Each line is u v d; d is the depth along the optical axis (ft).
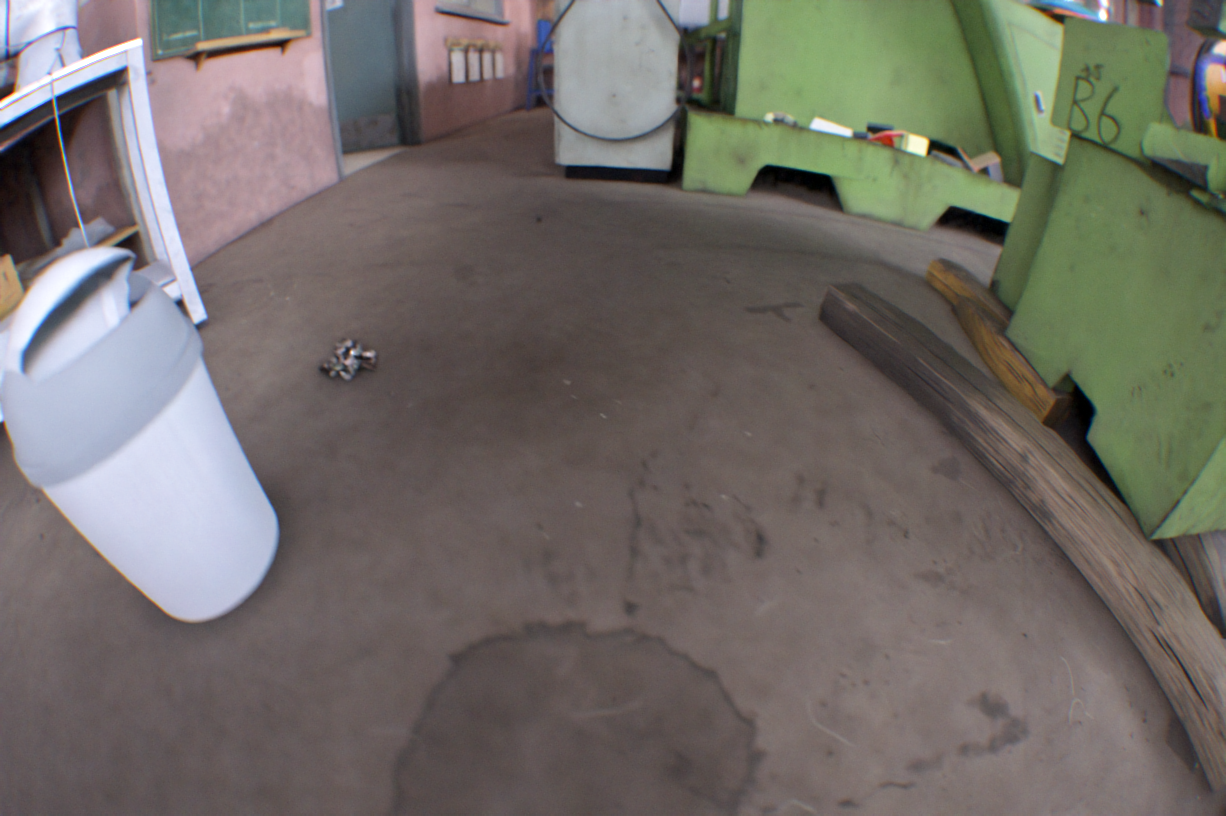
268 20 3.841
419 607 1.439
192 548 1.132
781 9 4.491
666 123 5.015
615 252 3.739
